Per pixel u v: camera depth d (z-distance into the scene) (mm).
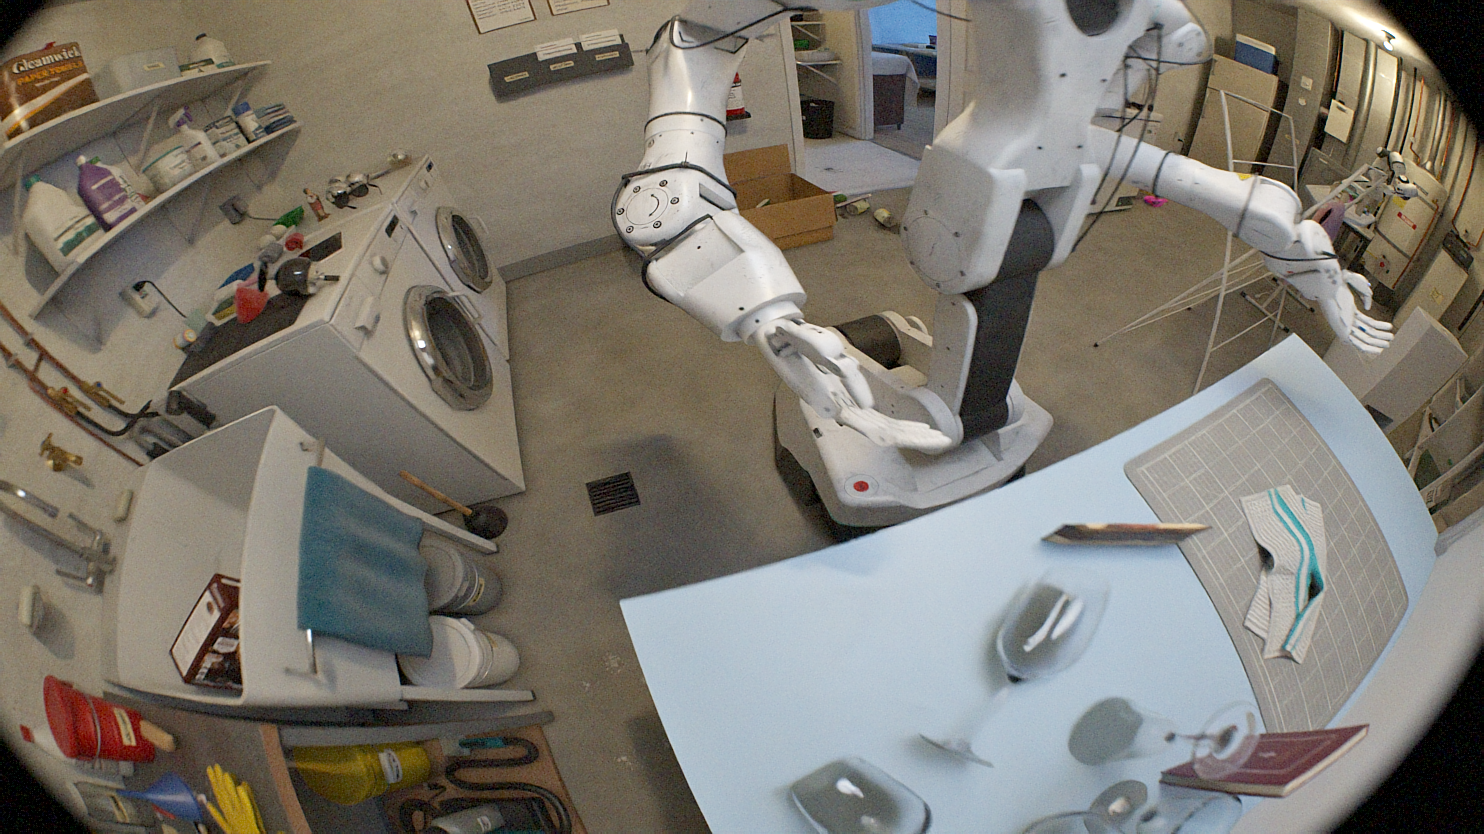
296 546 547
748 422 1509
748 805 274
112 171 448
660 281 395
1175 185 380
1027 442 935
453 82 1375
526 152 1769
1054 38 246
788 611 414
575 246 2279
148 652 360
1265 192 287
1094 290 1736
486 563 1268
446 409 1114
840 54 2718
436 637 893
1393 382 601
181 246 875
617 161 1942
